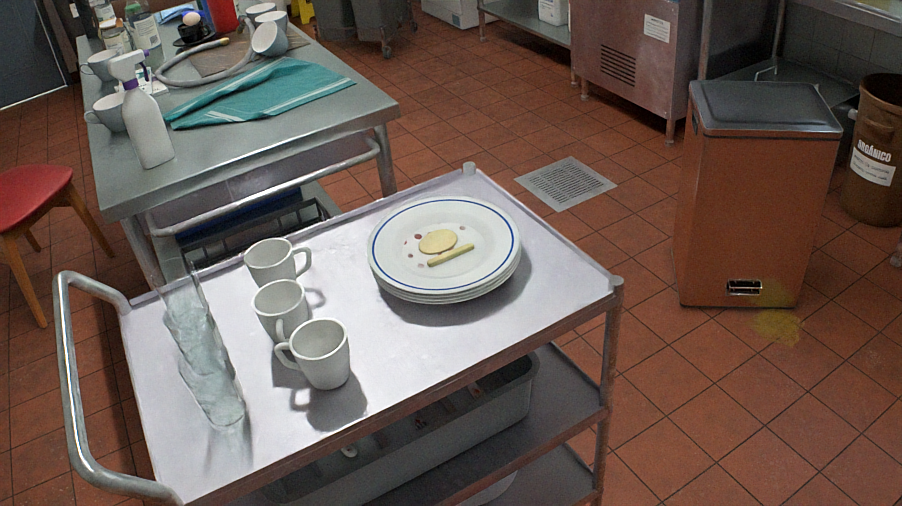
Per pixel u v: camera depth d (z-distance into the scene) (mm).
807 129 1729
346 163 1452
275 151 1425
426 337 973
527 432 1151
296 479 1104
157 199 1331
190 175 1349
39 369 2172
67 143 3691
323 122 1484
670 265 2350
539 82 3688
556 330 969
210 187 1410
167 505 739
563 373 1253
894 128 2145
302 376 929
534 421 1169
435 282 1016
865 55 2601
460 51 4168
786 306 2105
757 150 1786
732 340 2031
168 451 833
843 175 2713
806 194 1843
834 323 2036
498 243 1079
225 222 2373
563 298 1014
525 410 1161
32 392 2082
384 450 993
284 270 1036
